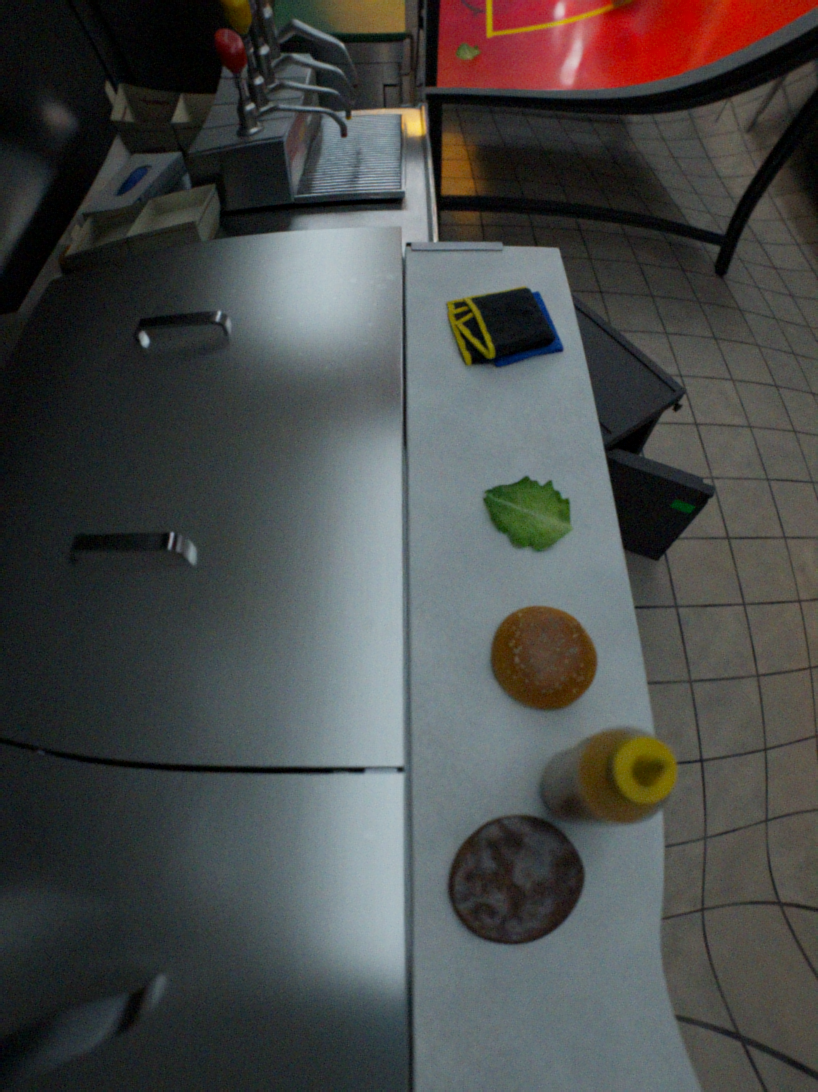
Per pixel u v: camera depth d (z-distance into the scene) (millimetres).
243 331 708
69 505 604
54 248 1081
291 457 624
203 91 1402
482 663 556
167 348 700
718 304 2060
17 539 587
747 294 2110
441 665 556
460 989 428
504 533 616
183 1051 383
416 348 734
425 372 717
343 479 610
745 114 2805
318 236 789
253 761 489
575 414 684
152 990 393
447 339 740
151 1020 391
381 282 741
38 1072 371
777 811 1273
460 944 449
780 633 1490
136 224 854
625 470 1320
